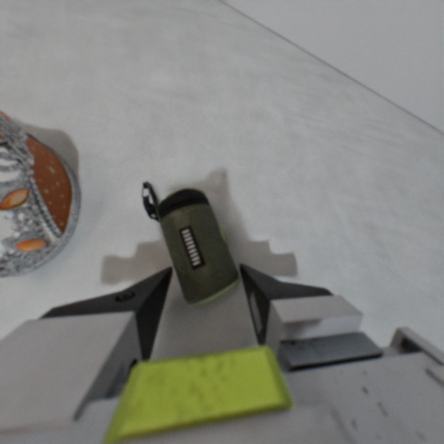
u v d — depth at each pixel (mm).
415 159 220
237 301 145
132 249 146
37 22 205
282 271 157
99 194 156
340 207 185
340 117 224
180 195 114
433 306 166
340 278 162
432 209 200
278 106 216
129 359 54
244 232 163
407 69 212
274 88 224
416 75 212
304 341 58
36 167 118
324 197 186
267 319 69
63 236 135
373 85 242
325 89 236
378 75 231
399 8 181
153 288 78
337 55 238
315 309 62
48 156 137
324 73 246
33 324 51
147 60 210
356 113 230
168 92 200
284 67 239
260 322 77
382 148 218
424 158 222
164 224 114
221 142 189
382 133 226
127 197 158
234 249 157
